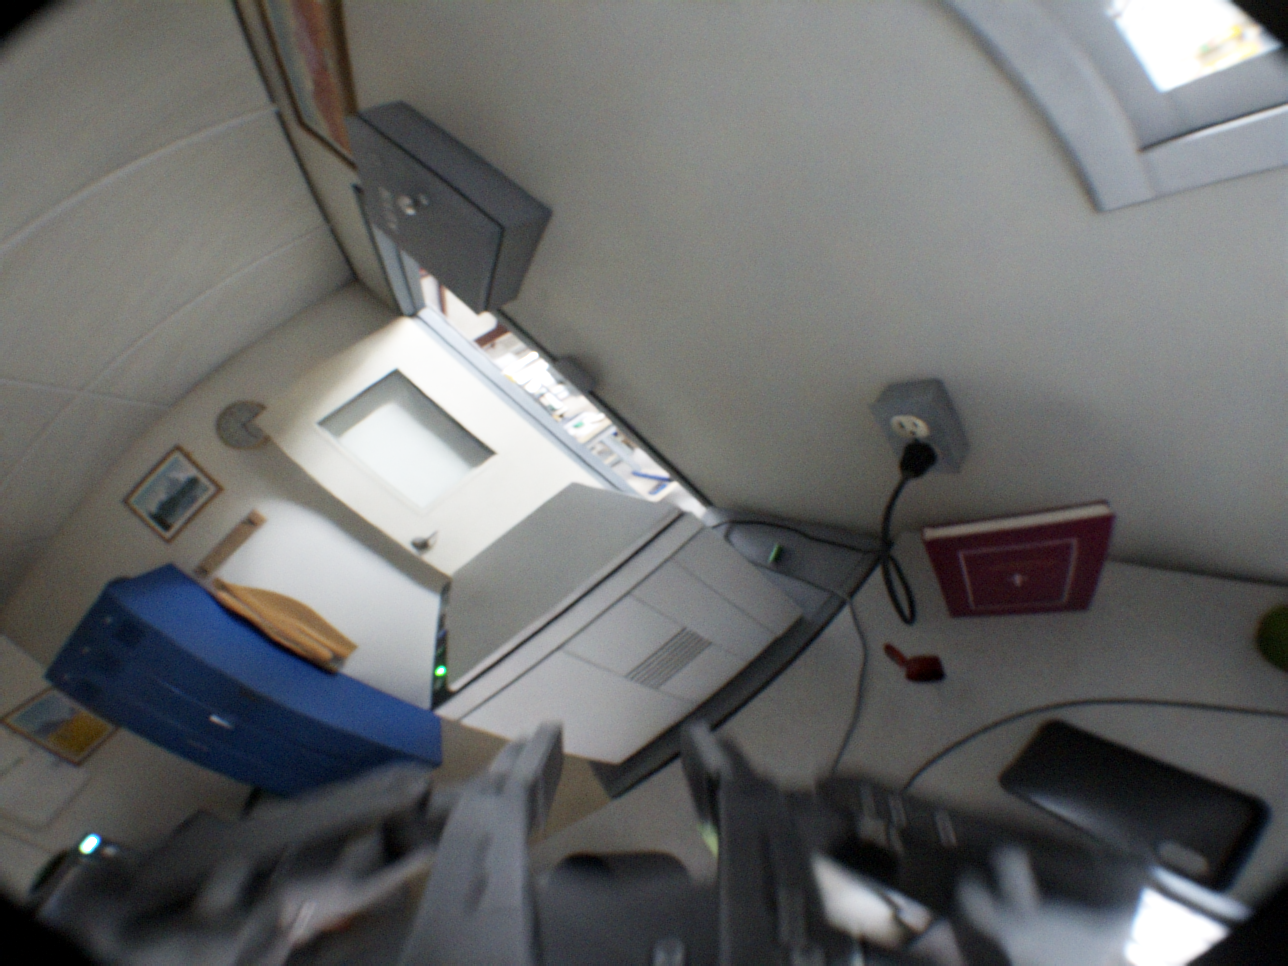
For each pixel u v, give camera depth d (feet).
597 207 1.022
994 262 0.486
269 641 3.939
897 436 0.973
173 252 1.657
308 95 0.840
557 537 1.580
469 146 0.957
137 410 2.809
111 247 1.097
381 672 4.928
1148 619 0.473
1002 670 0.690
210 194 1.431
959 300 0.619
